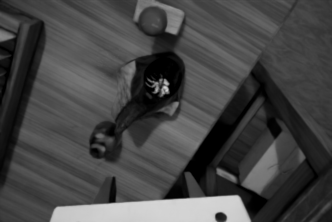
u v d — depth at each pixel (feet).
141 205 0.518
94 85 1.389
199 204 0.520
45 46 1.337
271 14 1.203
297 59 3.574
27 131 1.517
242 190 3.931
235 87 1.333
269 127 3.099
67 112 1.455
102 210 0.508
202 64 1.306
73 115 1.459
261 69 3.269
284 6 1.187
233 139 3.273
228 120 3.956
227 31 1.243
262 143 3.073
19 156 1.581
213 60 1.295
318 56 3.539
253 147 3.228
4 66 1.264
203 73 1.321
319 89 3.690
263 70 3.194
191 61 1.305
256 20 1.217
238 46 1.263
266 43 1.248
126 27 1.274
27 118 1.488
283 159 2.912
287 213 1.618
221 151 3.343
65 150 1.541
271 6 1.192
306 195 1.553
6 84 1.283
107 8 1.250
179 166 1.518
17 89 1.343
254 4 1.194
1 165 1.587
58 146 1.536
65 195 1.656
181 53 1.296
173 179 1.552
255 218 1.992
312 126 1.898
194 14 1.229
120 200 1.635
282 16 1.202
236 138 3.266
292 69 3.624
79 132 1.493
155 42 1.287
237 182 3.998
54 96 1.428
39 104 1.452
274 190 3.058
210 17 1.228
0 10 1.188
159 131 1.451
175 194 3.160
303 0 3.321
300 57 3.562
